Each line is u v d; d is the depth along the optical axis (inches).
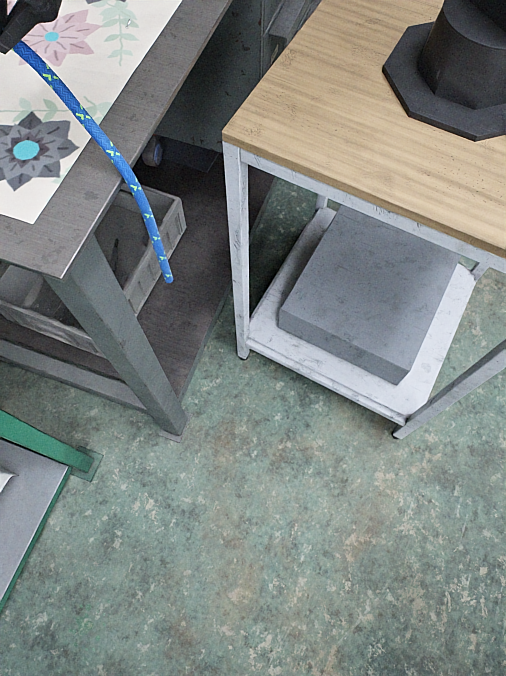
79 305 21.40
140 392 34.03
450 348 50.48
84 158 17.19
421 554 42.57
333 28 25.30
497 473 45.38
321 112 22.87
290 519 43.70
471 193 20.95
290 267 47.55
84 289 19.63
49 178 16.78
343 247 43.78
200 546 42.78
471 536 43.17
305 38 24.98
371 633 40.14
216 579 41.73
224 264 46.58
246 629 40.23
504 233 20.11
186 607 40.87
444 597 41.22
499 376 49.25
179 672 39.02
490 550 42.71
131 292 40.96
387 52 24.57
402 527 43.45
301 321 41.26
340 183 21.40
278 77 23.82
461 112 22.41
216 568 42.07
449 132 22.37
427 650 39.67
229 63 34.09
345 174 21.36
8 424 29.83
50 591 41.33
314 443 46.46
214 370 49.43
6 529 38.92
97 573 41.89
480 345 50.63
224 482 44.99
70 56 19.23
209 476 45.20
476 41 20.09
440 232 20.97
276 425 47.16
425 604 41.01
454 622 40.48
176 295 45.20
